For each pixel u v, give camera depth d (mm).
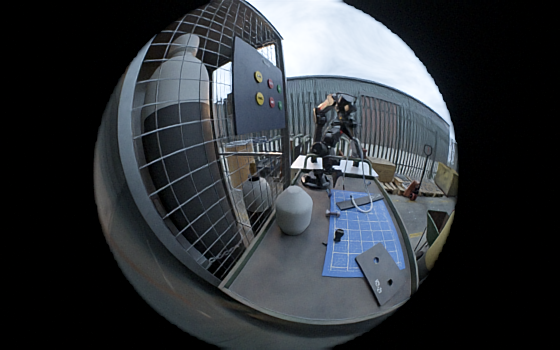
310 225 378
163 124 156
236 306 208
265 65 342
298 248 297
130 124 54
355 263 202
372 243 239
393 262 133
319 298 142
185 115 189
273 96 448
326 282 180
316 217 411
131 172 70
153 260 70
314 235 335
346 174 694
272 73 405
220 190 342
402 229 214
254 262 259
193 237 277
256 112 355
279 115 532
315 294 155
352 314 64
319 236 328
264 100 387
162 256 129
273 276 218
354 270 183
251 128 344
